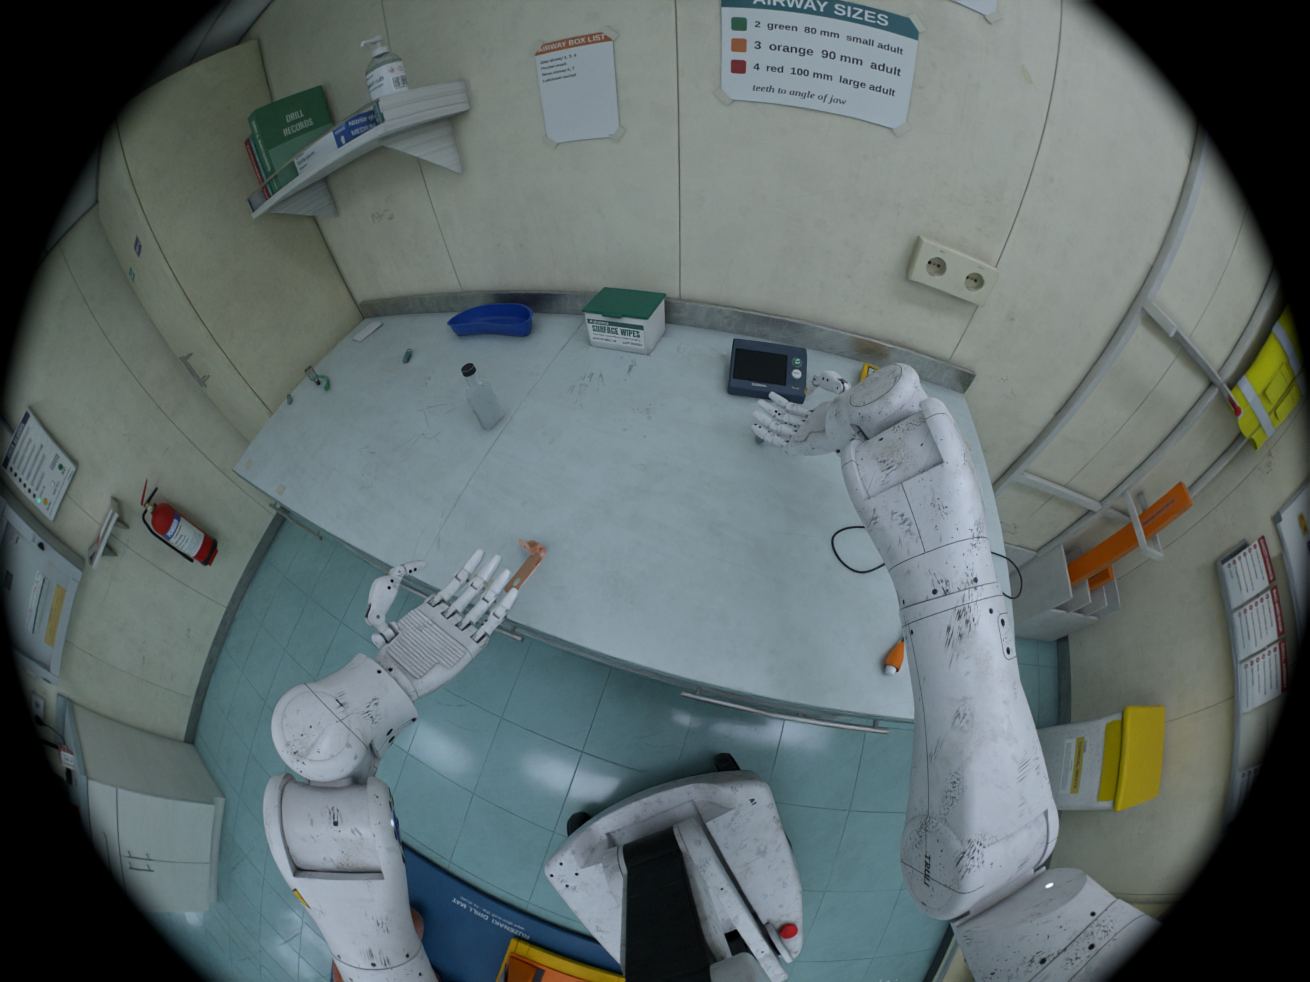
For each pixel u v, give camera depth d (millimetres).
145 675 557
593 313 681
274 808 107
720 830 606
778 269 628
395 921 110
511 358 753
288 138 328
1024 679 973
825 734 1003
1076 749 526
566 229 666
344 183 577
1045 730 701
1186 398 292
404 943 103
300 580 1334
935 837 133
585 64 361
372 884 116
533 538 514
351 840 129
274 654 1120
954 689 170
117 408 445
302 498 575
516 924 643
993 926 58
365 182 582
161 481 746
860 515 267
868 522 258
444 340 828
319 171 376
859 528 502
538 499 550
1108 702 608
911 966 421
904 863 151
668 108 420
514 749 1012
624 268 720
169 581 798
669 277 713
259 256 552
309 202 553
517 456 598
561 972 520
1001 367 583
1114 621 715
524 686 1130
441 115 393
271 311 668
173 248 274
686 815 684
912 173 384
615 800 928
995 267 438
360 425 677
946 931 475
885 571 463
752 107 387
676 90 389
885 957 483
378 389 742
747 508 528
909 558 224
